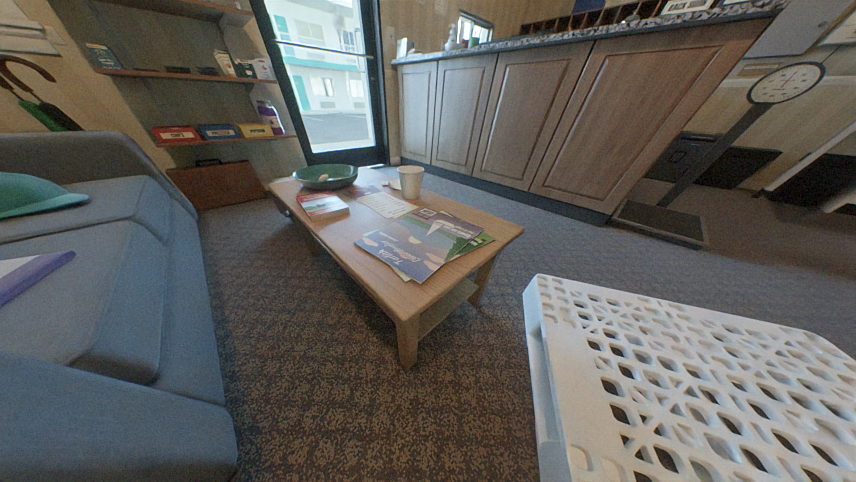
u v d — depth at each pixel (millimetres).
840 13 1456
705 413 445
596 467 368
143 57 1064
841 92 1593
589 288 728
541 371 600
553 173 1391
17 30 837
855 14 1405
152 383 344
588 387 473
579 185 1318
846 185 1644
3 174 541
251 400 541
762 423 425
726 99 1942
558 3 2407
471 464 454
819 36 1533
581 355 533
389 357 639
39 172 717
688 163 2053
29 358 203
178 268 603
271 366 610
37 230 494
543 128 1318
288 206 634
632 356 534
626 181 1151
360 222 557
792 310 825
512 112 1398
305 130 1798
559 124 1247
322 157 2012
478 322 748
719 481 363
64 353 265
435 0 1854
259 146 1567
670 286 921
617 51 966
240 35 1234
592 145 1184
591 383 480
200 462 300
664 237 1226
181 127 1156
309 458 456
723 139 1217
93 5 914
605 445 392
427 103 1850
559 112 1220
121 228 512
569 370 502
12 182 535
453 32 1556
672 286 921
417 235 494
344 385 574
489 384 584
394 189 769
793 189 1719
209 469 310
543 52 1149
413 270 391
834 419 434
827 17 1489
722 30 771
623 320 623
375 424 506
